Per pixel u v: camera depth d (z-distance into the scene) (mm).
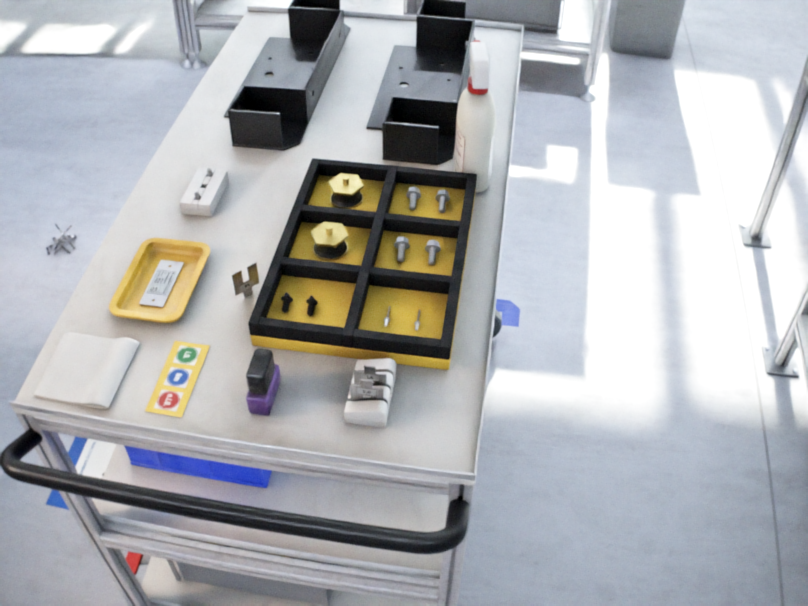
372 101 1529
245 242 1256
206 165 1389
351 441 1010
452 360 1101
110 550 1316
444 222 1224
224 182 1335
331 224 1209
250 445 991
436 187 1320
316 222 1253
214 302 1168
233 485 1336
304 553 1244
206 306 1162
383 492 1334
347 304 1140
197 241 1256
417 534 921
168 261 1218
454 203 1293
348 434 1017
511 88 1569
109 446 2047
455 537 930
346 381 1074
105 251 1239
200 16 3231
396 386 1070
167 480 1338
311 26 1666
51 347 1103
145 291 1174
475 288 1194
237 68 1613
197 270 1189
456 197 1303
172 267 1209
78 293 1176
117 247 1245
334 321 1118
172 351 1101
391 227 1239
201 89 1559
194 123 1478
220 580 1525
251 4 3243
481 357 1105
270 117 1372
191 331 1129
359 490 1336
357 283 1134
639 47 3428
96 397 1032
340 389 1065
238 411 1037
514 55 1659
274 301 1142
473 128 1255
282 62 1619
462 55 1644
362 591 1243
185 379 1068
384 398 1018
